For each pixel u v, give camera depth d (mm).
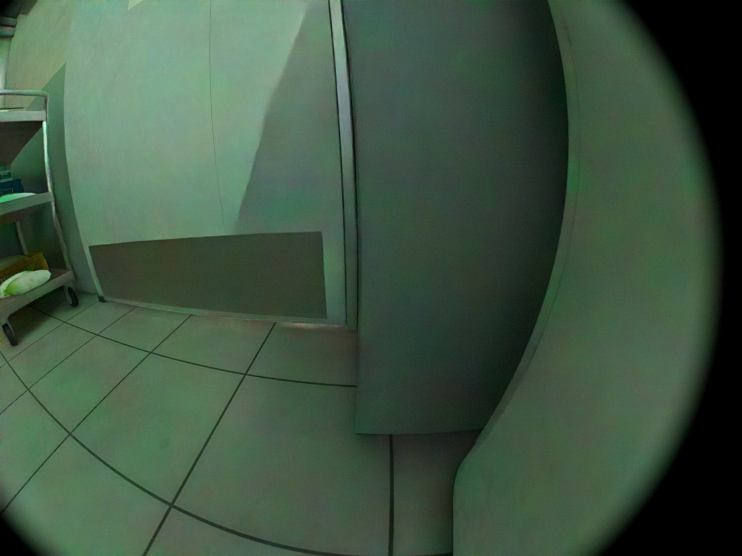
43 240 885
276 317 649
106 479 205
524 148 133
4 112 302
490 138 138
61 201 743
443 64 125
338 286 582
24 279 531
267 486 252
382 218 175
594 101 61
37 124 475
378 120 150
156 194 580
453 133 143
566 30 56
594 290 81
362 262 191
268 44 401
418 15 112
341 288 583
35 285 580
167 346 561
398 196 167
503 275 172
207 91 459
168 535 157
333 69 408
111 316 701
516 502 90
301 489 249
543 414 104
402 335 208
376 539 173
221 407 390
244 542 171
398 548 157
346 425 351
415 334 206
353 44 131
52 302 801
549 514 56
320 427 351
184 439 314
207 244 604
